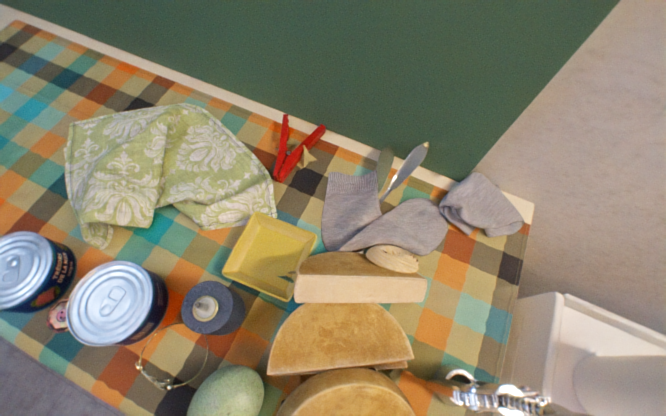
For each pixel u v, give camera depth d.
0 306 0.305
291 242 0.375
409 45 0.284
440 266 0.374
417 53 0.288
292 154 0.413
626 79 0.247
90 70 0.492
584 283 0.533
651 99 0.251
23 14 0.547
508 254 0.383
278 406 0.309
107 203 0.344
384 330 0.292
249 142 0.441
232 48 0.391
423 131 0.370
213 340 0.333
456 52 0.271
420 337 0.340
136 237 0.378
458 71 0.285
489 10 0.232
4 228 0.378
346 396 0.254
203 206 0.369
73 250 0.369
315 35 0.320
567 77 0.266
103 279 0.319
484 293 0.362
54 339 0.328
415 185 0.420
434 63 0.289
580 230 0.423
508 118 0.303
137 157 0.392
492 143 0.339
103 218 0.336
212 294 0.296
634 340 0.394
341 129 0.436
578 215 0.401
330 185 0.412
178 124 0.443
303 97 0.413
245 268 0.361
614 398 0.315
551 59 0.242
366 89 0.353
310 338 0.284
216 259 0.370
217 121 0.454
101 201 0.341
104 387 0.310
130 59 0.506
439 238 0.386
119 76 0.488
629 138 0.286
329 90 0.381
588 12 0.207
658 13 0.204
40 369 1.095
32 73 0.486
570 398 0.365
